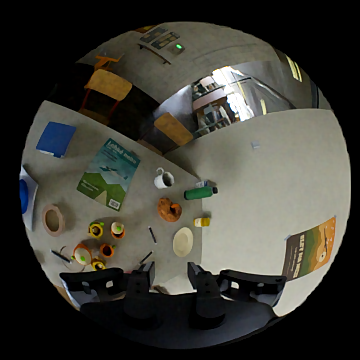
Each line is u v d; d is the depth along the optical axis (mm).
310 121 309
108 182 354
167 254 515
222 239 735
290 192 490
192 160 1197
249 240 601
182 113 2670
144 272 61
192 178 894
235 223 715
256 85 2127
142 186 497
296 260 273
